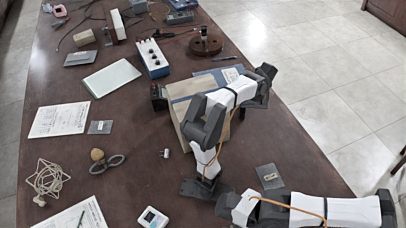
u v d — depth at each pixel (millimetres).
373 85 2620
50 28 1932
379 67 2812
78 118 1283
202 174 913
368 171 1975
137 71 1494
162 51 1619
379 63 2860
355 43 3130
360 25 3420
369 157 2059
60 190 1027
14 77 2999
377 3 3429
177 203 982
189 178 1050
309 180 1015
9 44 3550
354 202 500
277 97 1321
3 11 3956
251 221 592
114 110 1312
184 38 1703
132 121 1259
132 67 1521
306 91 2597
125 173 1075
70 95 1402
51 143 1189
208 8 3807
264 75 872
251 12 3683
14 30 3833
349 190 972
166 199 994
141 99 1353
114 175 1070
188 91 1086
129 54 1619
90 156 1135
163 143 1168
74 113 1307
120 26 1637
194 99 697
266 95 996
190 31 1756
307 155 1091
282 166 1065
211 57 1556
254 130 1193
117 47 1679
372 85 2621
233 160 1096
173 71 1487
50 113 1315
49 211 965
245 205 570
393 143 2131
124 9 2036
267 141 1150
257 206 586
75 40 1674
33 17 4073
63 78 1504
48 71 1561
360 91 2569
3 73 3075
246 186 1016
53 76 1524
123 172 1078
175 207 972
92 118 1283
